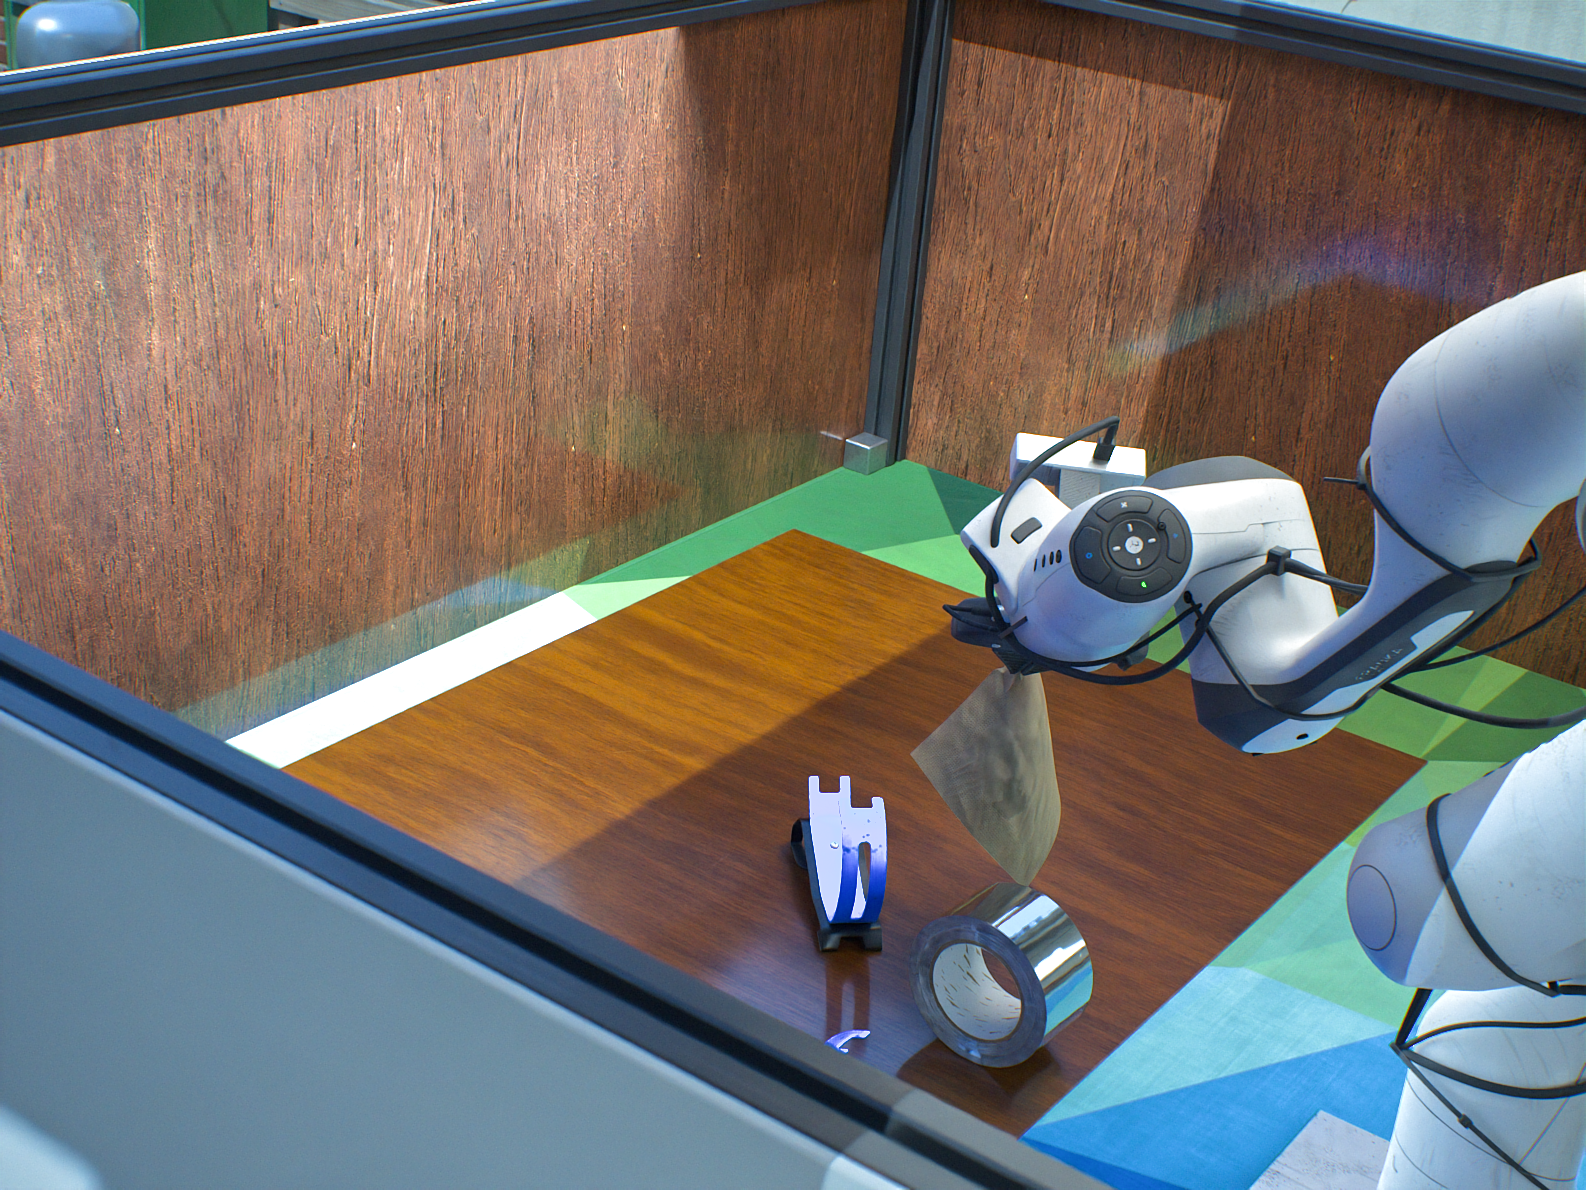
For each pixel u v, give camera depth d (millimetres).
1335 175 2374
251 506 1987
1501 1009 1380
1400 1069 1752
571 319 2262
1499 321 1181
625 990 709
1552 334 1143
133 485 1871
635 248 2309
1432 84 2286
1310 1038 1779
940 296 2707
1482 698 2343
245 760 805
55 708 827
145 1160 848
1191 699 2280
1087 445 1586
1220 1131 1665
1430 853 1279
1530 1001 1377
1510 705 2334
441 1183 744
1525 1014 1372
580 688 2193
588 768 2057
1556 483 1185
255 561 2012
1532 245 2276
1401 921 1281
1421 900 1273
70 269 1752
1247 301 2476
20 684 858
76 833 809
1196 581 1422
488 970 704
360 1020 743
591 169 2214
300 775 2004
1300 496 1435
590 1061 681
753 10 2277
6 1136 905
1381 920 1291
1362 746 2219
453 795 1995
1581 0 4755
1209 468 1432
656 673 2234
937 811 2039
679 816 1995
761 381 2570
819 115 2498
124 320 1810
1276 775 2152
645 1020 687
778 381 2599
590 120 2190
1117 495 1378
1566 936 1261
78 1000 842
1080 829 2032
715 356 2482
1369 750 2213
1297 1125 1678
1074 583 1380
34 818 822
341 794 1981
